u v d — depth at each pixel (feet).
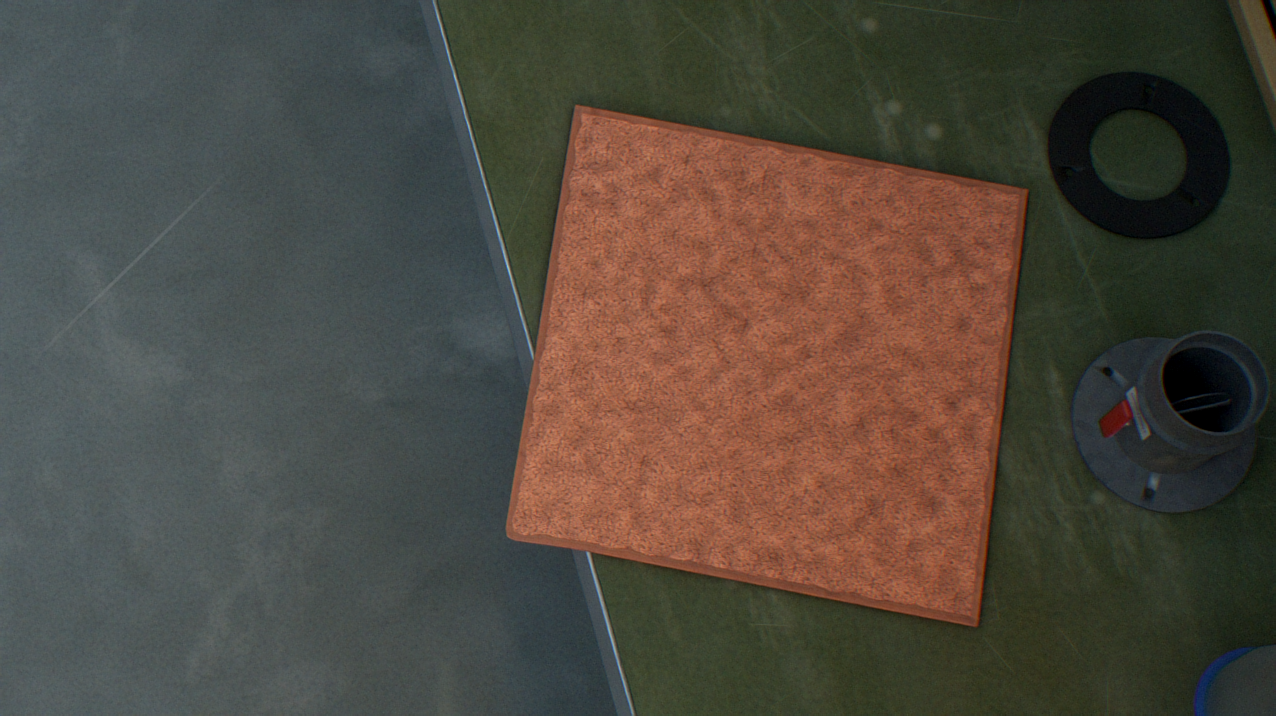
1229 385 5.947
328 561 8.879
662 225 6.171
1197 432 5.769
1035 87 6.277
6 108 9.313
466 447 8.984
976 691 5.893
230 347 9.079
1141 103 6.254
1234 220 6.188
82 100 9.321
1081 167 6.212
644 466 6.017
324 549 8.890
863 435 6.035
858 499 5.996
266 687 8.766
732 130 6.249
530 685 8.767
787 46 6.305
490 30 6.317
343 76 9.344
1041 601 5.947
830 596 5.936
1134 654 5.915
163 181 9.240
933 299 6.122
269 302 9.122
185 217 9.205
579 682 8.770
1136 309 6.130
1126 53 6.300
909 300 6.122
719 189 6.195
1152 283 6.147
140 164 9.257
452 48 6.305
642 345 6.094
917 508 5.990
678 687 5.897
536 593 8.850
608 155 6.217
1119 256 6.164
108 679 8.774
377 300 9.123
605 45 6.307
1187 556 5.975
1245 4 6.276
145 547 8.893
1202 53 6.300
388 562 8.878
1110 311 6.129
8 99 9.322
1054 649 5.918
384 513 8.923
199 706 8.750
